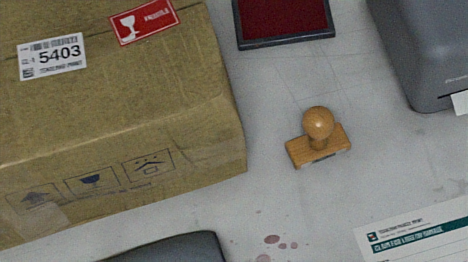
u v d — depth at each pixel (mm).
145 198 806
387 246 783
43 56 726
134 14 745
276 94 873
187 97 698
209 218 811
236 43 908
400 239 786
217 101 711
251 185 824
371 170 823
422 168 820
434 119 845
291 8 910
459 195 803
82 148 686
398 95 861
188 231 806
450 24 744
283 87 876
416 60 761
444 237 783
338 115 855
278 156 838
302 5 910
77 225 817
